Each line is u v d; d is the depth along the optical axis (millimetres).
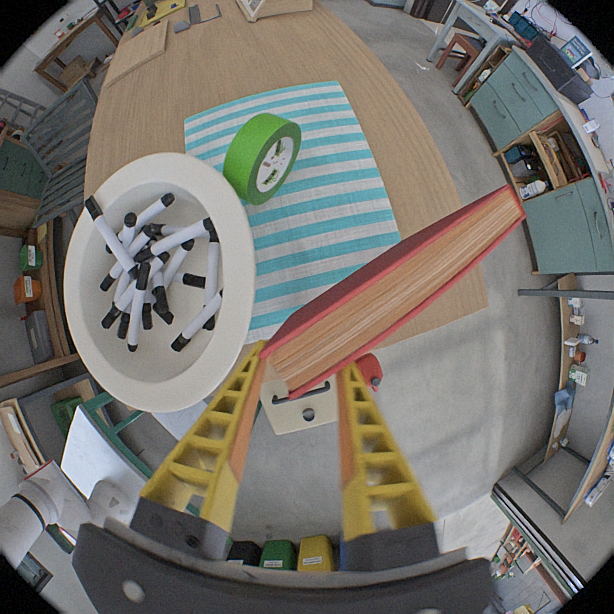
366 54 278
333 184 301
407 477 59
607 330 698
